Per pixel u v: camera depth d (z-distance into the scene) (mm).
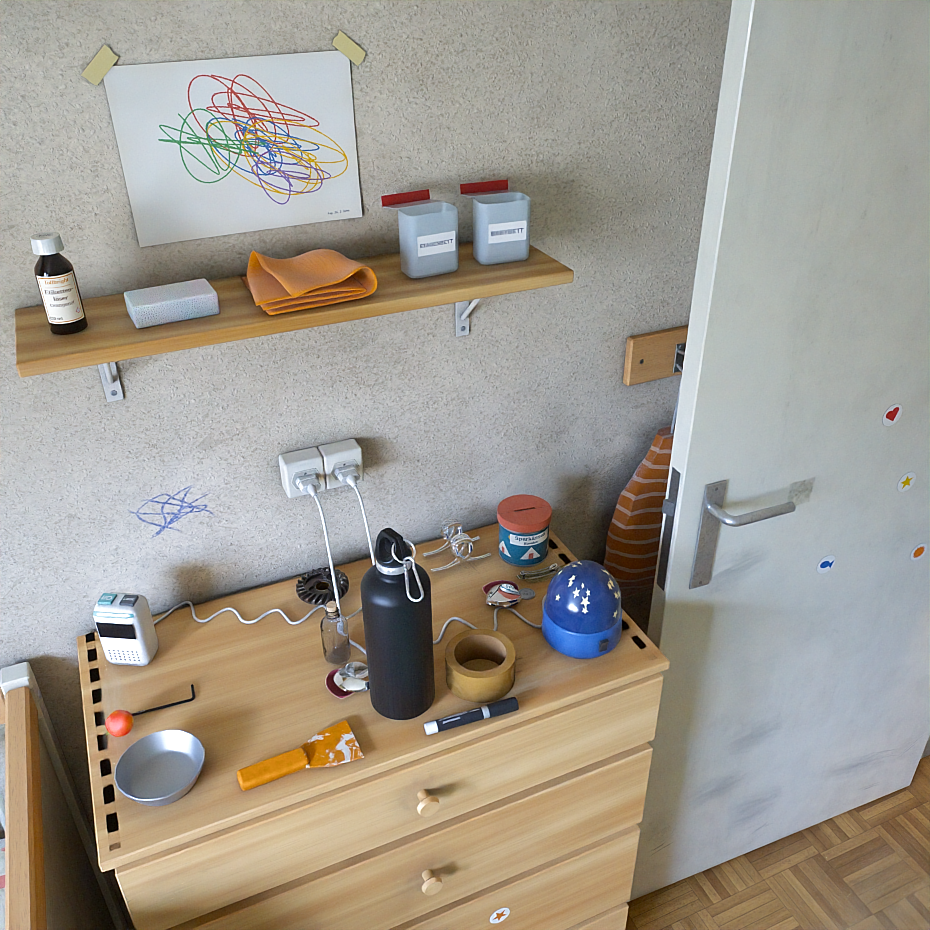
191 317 1057
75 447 1215
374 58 1128
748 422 1316
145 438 1250
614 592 1260
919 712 1986
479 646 1280
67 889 1265
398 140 1192
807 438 1384
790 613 1603
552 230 1357
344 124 1150
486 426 1489
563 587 1257
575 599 1244
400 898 1281
